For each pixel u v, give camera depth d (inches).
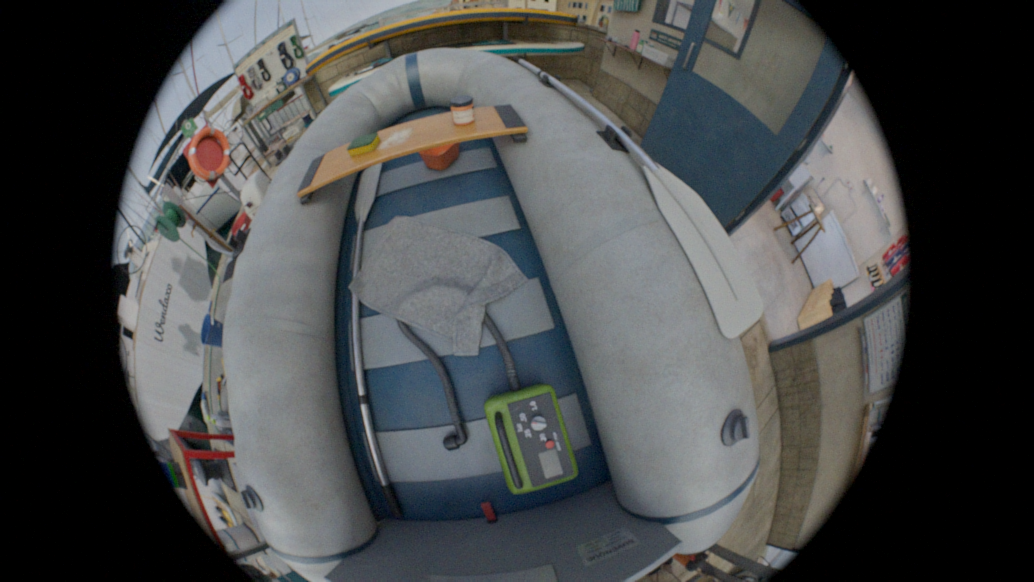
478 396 22.57
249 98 35.99
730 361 10.27
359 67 63.98
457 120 21.64
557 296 21.50
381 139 21.86
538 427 16.47
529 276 28.78
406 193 35.01
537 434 16.64
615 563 5.43
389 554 7.66
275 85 42.53
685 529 6.12
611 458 14.13
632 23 42.03
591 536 9.46
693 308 12.10
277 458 7.78
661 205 15.15
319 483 9.39
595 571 5.26
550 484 14.61
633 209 15.60
